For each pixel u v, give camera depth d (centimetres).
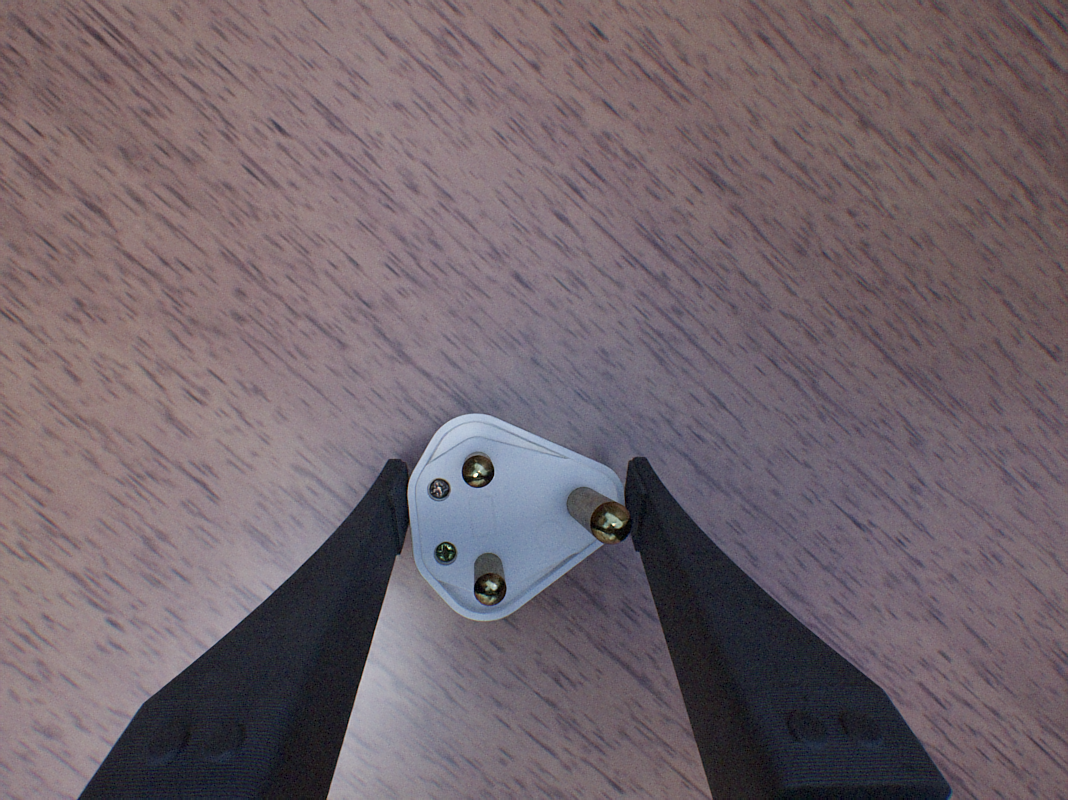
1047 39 17.1
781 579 15.7
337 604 8.2
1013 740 16.5
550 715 14.9
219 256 14.1
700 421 15.5
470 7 15.0
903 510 16.2
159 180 14.0
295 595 8.3
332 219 14.5
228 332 14.1
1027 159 17.0
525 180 15.1
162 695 6.6
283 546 14.2
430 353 14.7
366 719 14.3
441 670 14.6
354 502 14.4
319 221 14.4
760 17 16.0
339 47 14.6
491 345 14.9
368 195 14.6
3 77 13.6
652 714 15.2
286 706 6.5
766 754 6.1
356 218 14.6
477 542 12.6
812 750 6.0
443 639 14.6
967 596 16.4
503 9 15.1
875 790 5.8
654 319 15.5
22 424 13.5
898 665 16.1
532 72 15.2
